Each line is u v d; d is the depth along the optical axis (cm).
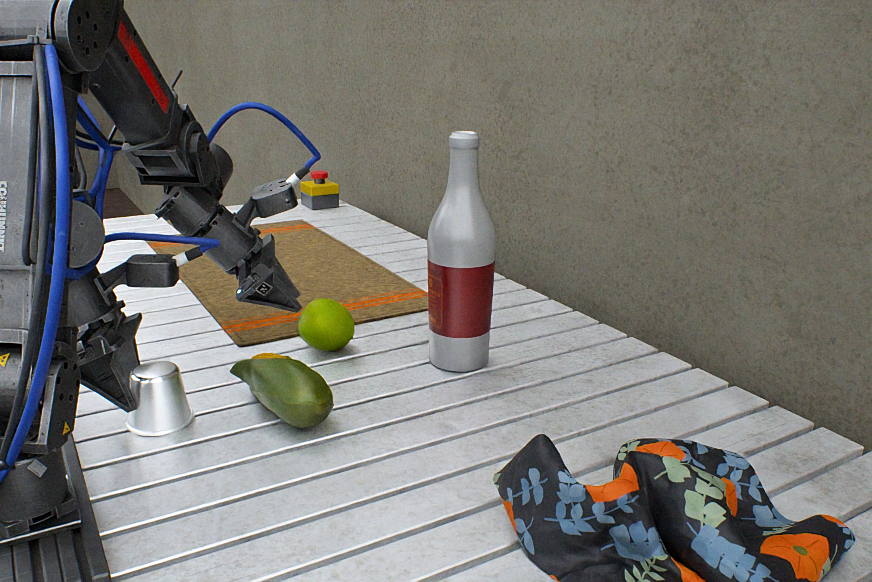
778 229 91.4
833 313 86.8
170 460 72.3
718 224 99.1
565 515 57.1
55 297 44.8
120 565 57.9
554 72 122.3
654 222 108.8
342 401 84.5
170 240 74.1
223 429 78.1
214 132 83.4
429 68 155.2
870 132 79.8
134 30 67.2
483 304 89.8
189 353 96.1
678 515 57.0
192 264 130.6
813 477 72.6
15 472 54.2
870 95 79.2
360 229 156.7
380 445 75.7
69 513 58.0
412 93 162.7
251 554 59.5
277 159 243.2
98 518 63.4
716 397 86.6
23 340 53.8
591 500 55.7
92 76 66.9
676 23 99.8
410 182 169.5
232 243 86.7
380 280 123.8
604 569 56.2
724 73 94.6
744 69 92.0
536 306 114.5
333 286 120.6
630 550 56.5
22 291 54.4
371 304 113.0
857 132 81.1
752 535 61.5
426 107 158.6
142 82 69.1
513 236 139.0
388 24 167.1
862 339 84.2
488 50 136.8
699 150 99.9
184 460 72.3
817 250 87.4
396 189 175.7
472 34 140.3
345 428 78.8
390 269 130.9
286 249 140.2
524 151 132.3
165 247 140.4
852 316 84.8
